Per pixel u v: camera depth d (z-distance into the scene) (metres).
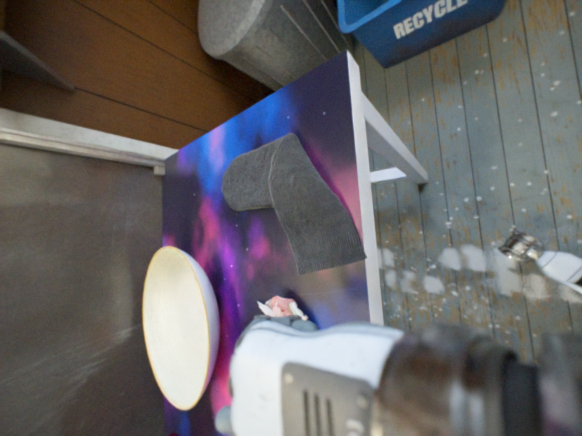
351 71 0.226
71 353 0.377
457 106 0.770
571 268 0.441
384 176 0.712
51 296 0.366
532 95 0.656
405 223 0.865
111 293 0.426
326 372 0.082
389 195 0.906
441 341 0.065
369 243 0.218
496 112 0.705
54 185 0.381
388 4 0.611
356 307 0.208
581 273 0.436
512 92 0.683
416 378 0.058
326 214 0.212
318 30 0.773
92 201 0.418
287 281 0.264
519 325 0.660
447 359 0.059
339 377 0.078
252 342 0.106
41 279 0.359
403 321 0.860
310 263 0.233
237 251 0.328
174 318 0.435
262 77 0.881
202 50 0.885
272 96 0.289
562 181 0.615
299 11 0.687
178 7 0.822
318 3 0.732
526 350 0.650
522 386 0.053
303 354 0.092
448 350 0.061
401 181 0.878
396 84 0.901
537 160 0.646
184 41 0.827
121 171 0.458
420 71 0.846
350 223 0.209
